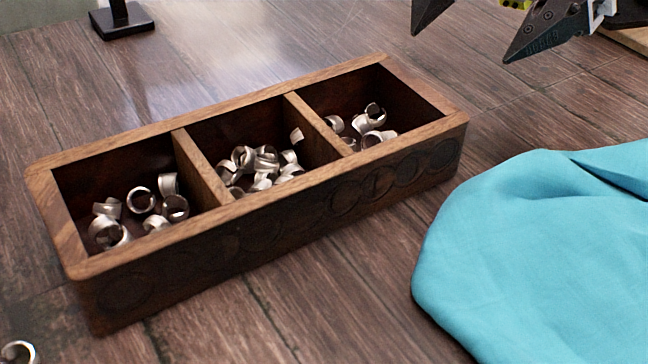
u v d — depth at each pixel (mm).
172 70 642
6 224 472
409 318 415
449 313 397
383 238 470
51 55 658
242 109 491
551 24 485
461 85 634
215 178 426
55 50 666
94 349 392
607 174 482
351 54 676
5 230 468
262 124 513
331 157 466
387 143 459
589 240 424
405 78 526
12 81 619
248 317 413
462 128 484
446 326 397
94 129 564
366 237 470
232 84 625
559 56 681
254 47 682
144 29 699
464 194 460
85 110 585
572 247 424
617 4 729
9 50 663
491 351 376
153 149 466
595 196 466
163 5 752
